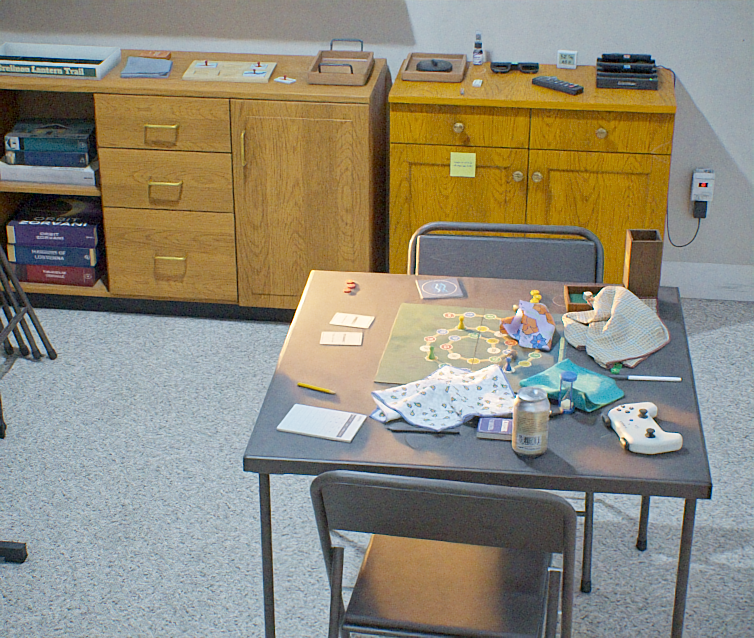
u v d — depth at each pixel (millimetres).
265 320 4915
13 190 4823
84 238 4879
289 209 4675
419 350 3149
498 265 3567
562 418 2891
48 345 4653
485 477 2727
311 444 2805
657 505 3909
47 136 4810
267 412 2916
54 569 3660
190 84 4597
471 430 2850
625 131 4460
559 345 3168
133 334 4832
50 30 4997
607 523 3834
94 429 4278
